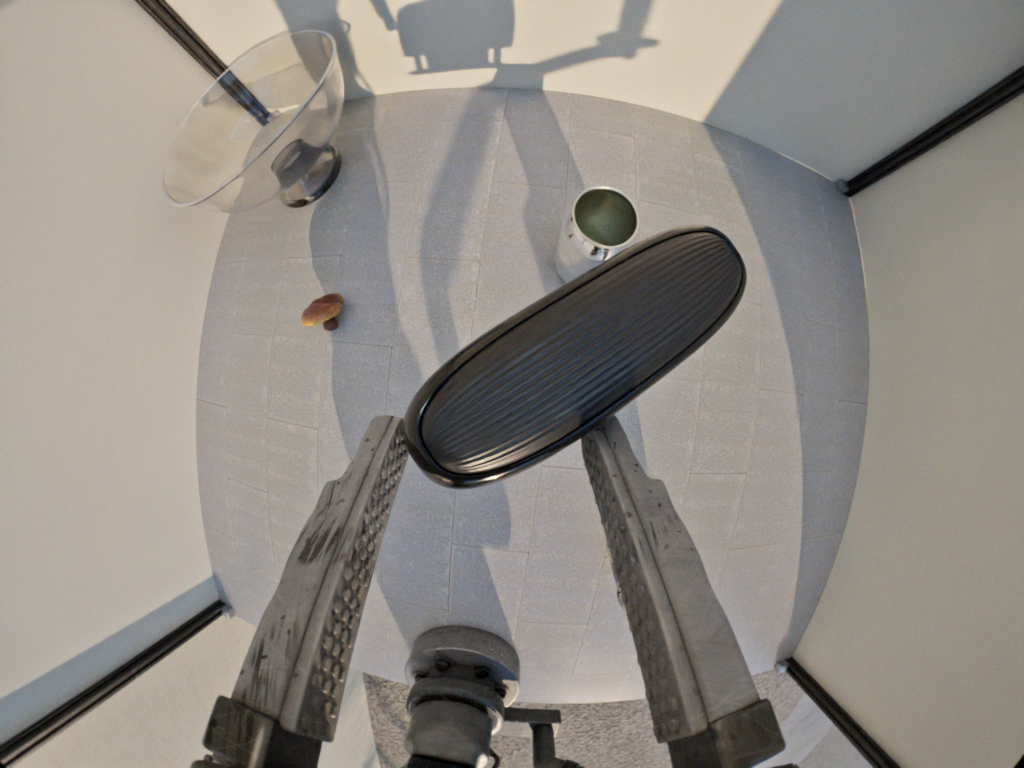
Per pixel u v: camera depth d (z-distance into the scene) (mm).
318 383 359
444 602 346
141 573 218
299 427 359
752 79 238
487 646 313
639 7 195
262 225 371
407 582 349
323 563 56
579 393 86
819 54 152
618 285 90
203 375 368
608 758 1131
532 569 344
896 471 250
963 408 150
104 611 136
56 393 133
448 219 359
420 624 346
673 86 301
